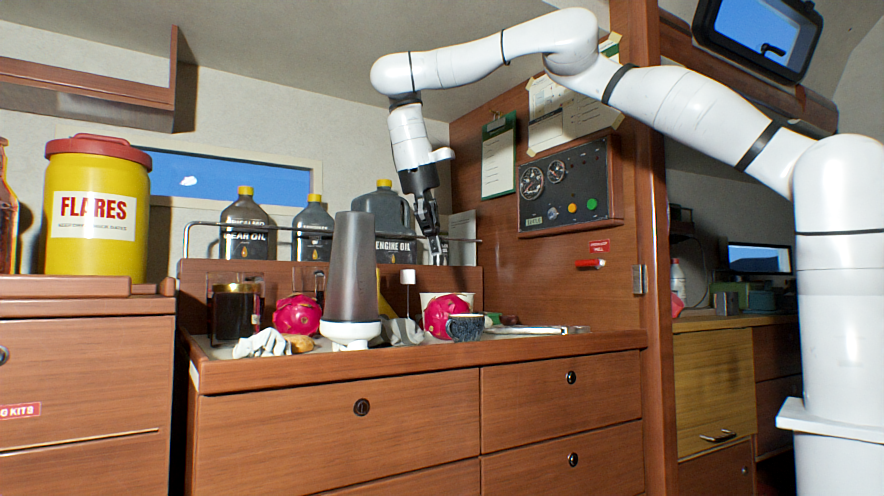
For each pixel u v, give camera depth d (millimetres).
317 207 1298
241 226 1095
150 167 1026
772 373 1331
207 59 1265
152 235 1186
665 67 676
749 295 1459
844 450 510
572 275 1175
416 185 859
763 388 1299
